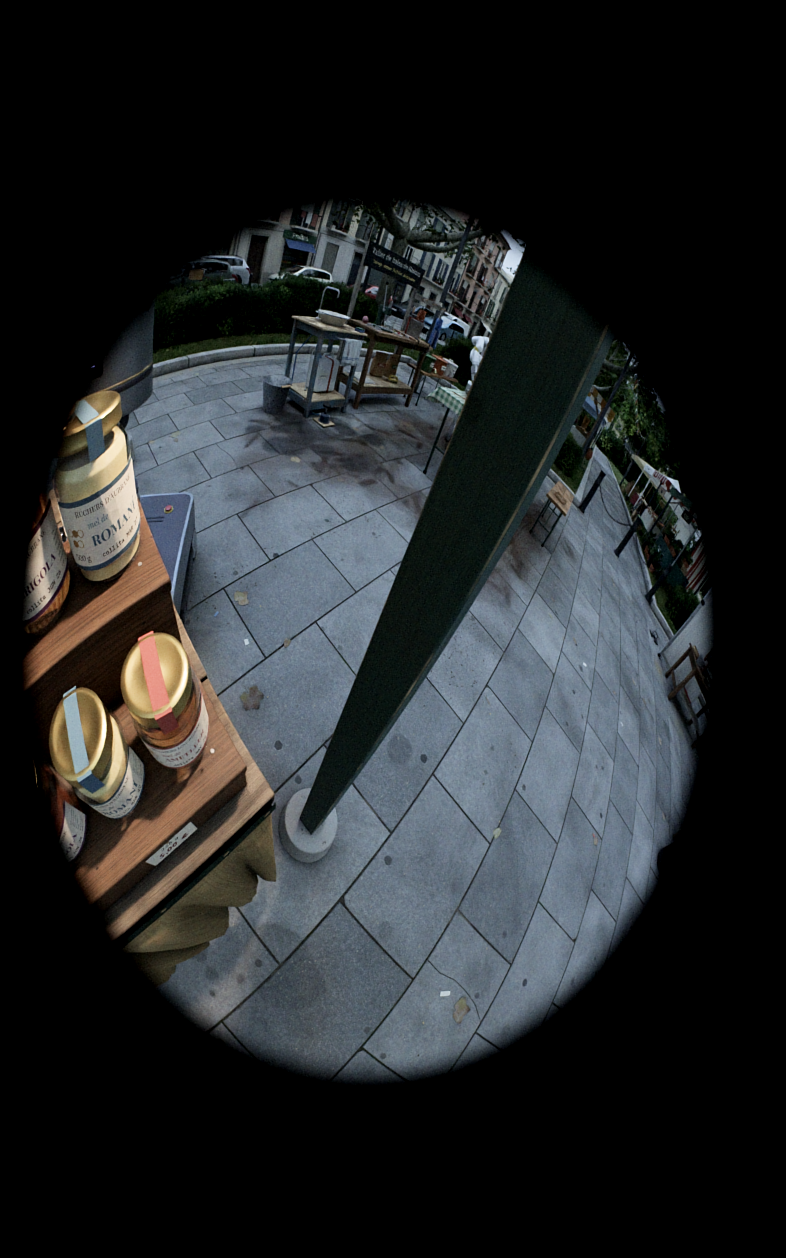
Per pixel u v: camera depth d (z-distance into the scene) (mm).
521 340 121
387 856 1065
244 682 1230
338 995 749
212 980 644
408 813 1176
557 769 1521
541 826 1307
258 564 1561
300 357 3798
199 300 2678
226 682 1201
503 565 2373
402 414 3493
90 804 150
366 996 768
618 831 1421
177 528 1141
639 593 4104
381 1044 671
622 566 4312
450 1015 770
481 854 1163
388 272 2405
